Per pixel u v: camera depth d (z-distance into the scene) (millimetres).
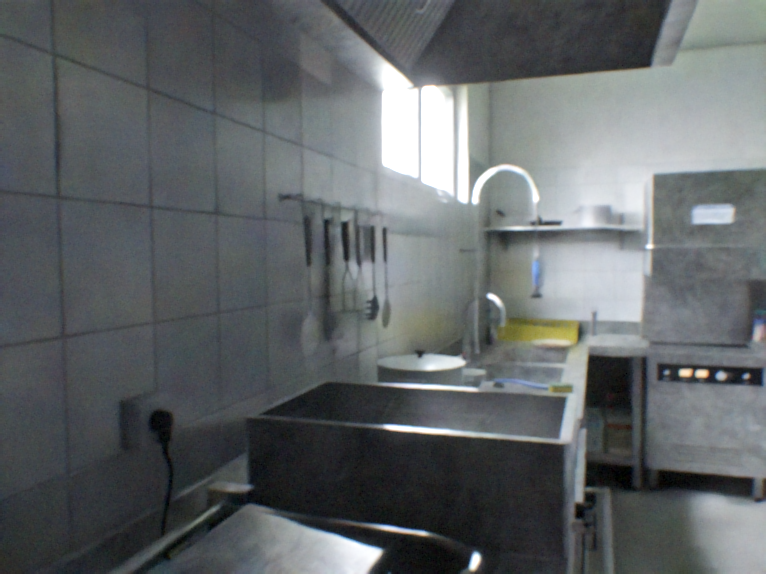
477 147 4203
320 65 1780
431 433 1006
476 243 3623
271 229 1523
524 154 4608
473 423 1319
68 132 932
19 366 857
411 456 1018
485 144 4507
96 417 992
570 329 4033
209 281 1280
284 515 833
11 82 839
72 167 940
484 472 982
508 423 1296
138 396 1070
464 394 1322
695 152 4256
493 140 4672
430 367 1929
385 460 1033
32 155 873
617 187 4417
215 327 1302
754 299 4191
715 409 3653
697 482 3981
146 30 1092
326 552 750
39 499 891
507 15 2110
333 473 1064
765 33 3941
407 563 1031
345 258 1808
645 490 3854
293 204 1632
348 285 2005
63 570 903
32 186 873
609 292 4473
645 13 1979
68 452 940
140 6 1075
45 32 890
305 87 1690
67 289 934
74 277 946
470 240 3971
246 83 1405
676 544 3133
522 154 4612
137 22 1069
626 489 3873
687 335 4258
